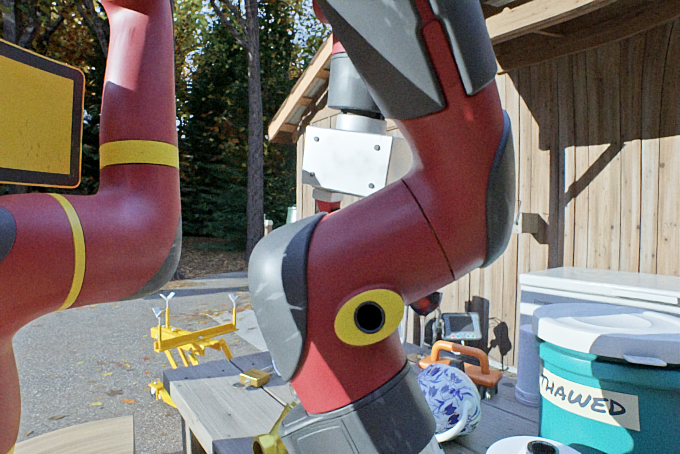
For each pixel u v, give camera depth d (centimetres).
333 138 41.1
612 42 228.4
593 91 239.1
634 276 195.2
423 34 19.5
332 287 24.7
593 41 234.5
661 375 42.8
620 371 43.8
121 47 51.4
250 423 61.9
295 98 485.1
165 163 52.8
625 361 44.3
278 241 26.3
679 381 42.8
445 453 54.0
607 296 174.8
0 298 34.7
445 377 56.5
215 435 57.7
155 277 50.1
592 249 241.2
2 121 42.5
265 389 75.4
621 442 45.0
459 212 23.8
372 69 21.6
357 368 24.6
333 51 39.7
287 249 25.6
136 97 50.5
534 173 273.3
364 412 24.3
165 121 53.2
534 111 272.6
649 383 43.0
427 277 25.2
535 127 272.3
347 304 24.3
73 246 38.9
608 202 233.3
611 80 230.0
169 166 54.3
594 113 239.1
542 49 262.3
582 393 47.1
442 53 19.9
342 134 40.5
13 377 43.1
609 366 44.3
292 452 25.8
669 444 44.2
